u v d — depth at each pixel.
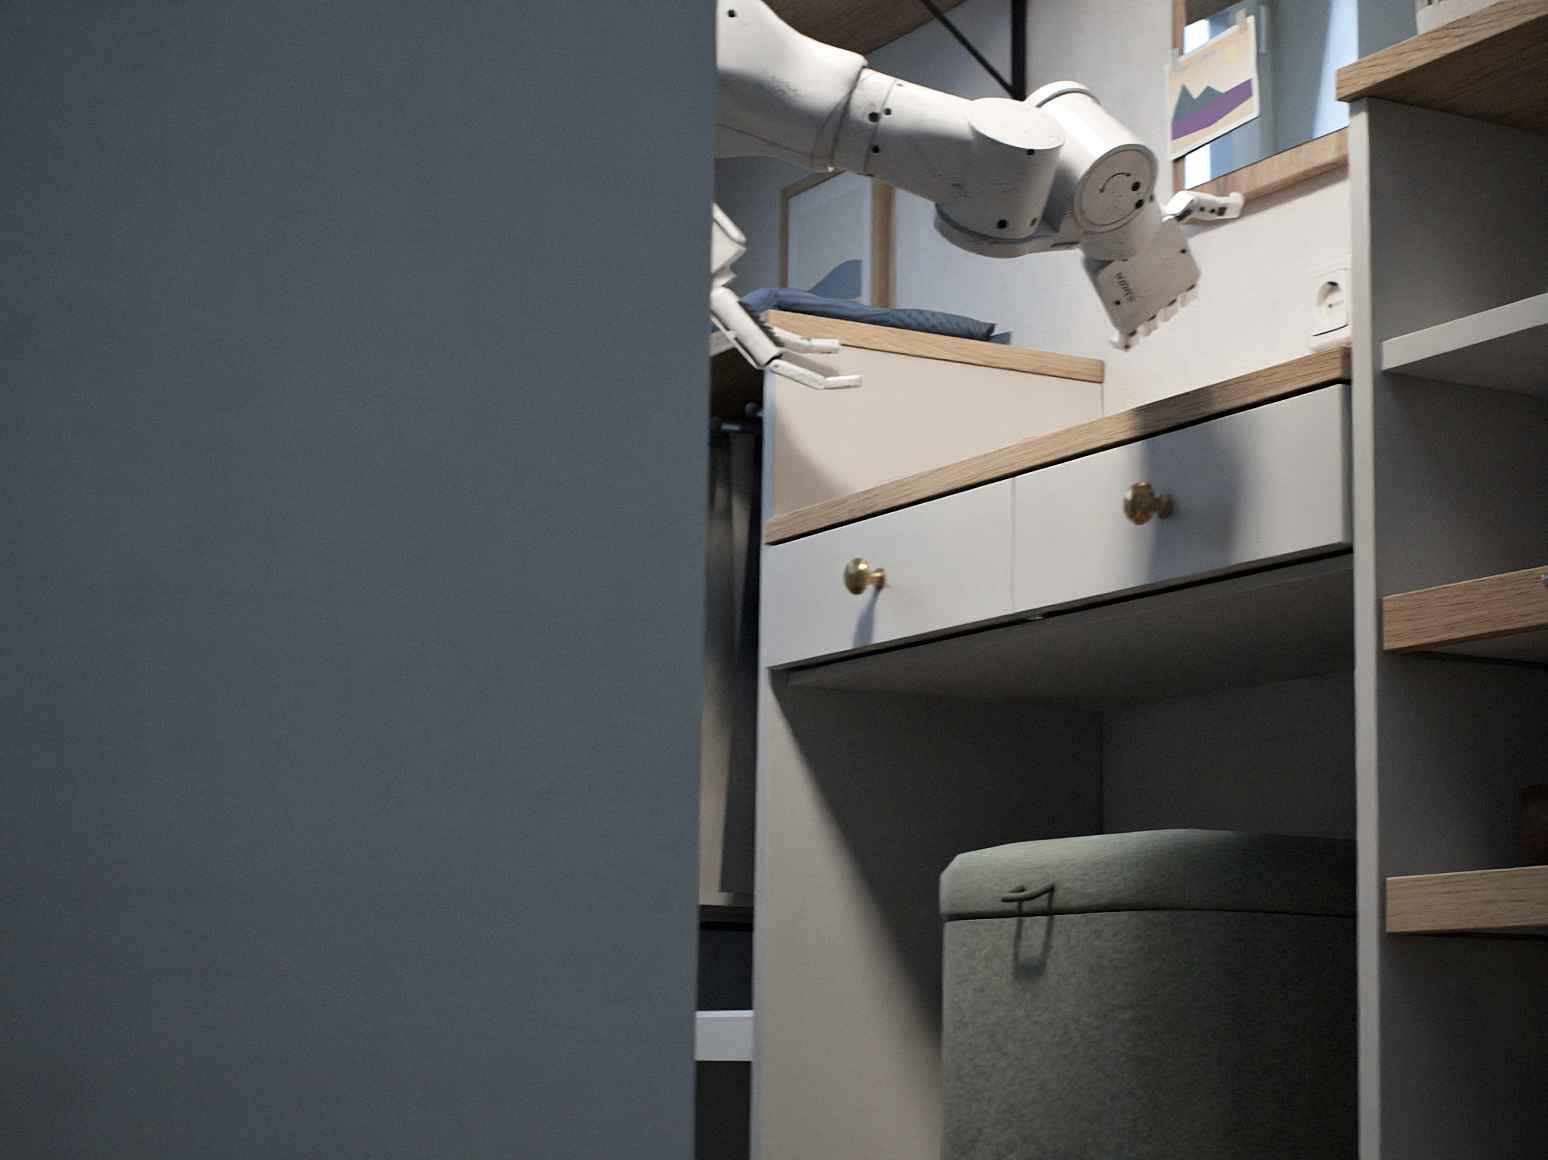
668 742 1.003
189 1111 0.910
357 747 0.951
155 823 0.917
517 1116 0.961
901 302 3.627
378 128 0.982
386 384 0.972
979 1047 2.606
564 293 1.006
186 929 0.917
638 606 1.005
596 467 1.004
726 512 3.277
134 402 0.931
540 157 1.008
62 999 0.896
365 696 0.955
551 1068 0.968
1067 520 2.559
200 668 0.930
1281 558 2.316
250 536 0.943
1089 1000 2.490
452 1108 0.951
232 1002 0.921
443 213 0.989
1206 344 3.090
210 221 0.950
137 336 0.934
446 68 0.996
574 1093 0.971
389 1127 0.940
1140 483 2.424
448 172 0.992
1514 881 2.065
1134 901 2.454
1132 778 3.132
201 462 0.938
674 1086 0.988
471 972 0.960
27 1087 0.888
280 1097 0.924
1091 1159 2.467
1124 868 2.465
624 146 1.024
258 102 0.963
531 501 0.991
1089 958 2.495
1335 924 2.498
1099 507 2.520
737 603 3.240
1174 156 3.121
